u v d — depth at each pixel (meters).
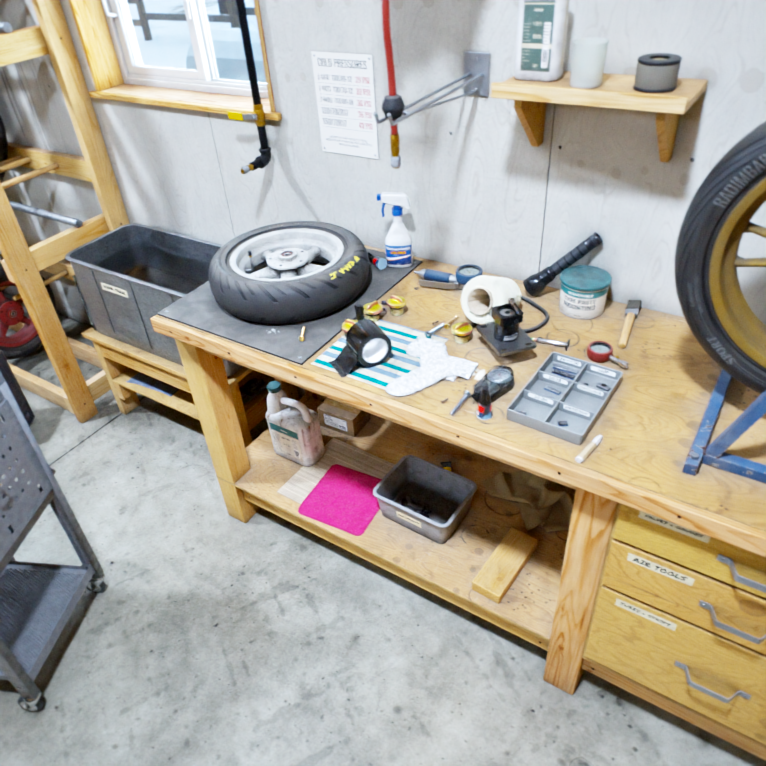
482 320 1.651
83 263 2.471
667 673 1.519
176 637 2.065
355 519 2.106
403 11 1.664
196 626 2.090
